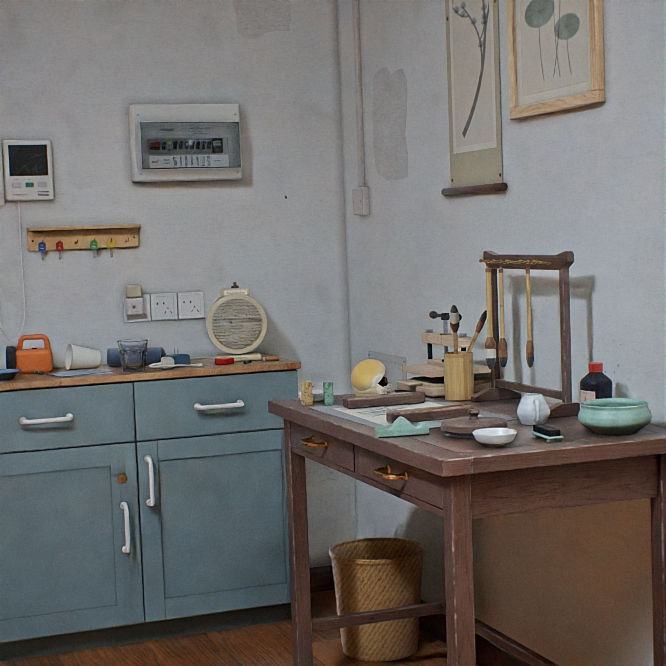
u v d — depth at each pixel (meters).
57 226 4.100
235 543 3.995
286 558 4.047
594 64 2.898
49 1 4.053
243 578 4.010
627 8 2.806
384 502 4.245
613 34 2.862
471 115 3.504
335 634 3.971
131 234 4.166
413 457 2.583
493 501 2.547
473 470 2.484
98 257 4.149
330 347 4.430
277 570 4.045
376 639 3.694
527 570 3.374
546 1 3.093
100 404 3.825
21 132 4.047
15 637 3.780
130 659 3.808
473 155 3.508
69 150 4.099
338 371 4.445
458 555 2.517
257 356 4.107
